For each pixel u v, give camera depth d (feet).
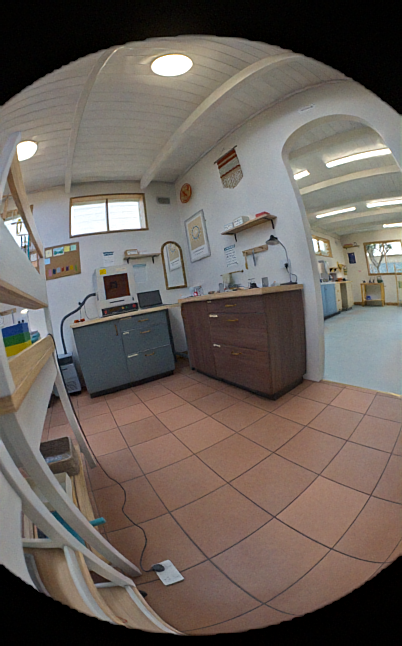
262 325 5.125
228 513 2.347
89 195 8.025
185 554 1.668
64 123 3.290
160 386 7.909
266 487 2.717
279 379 5.460
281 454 3.421
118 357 7.629
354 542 1.051
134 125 4.757
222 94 3.215
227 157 6.487
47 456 2.973
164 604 0.769
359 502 1.683
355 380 5.297
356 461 2.517
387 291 17.542
